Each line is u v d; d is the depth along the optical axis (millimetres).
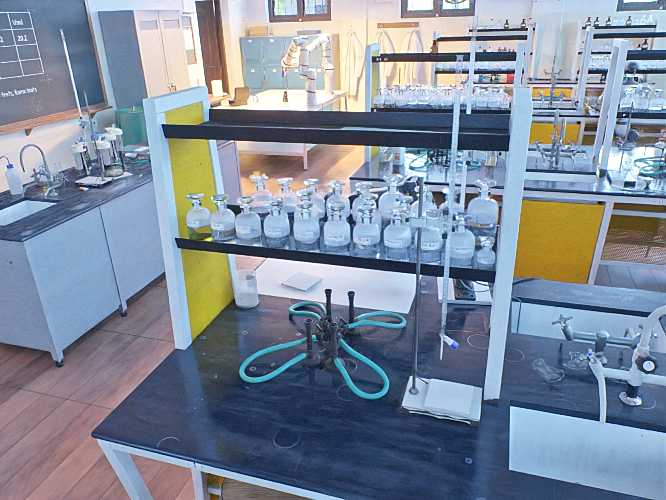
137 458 2333
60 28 5249
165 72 6186
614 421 1350
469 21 7914
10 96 4793
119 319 3430
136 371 2914
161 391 1498
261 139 1386
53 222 2809
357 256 1404
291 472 1217
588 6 7382
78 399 2713
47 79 5159
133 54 5770
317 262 1455
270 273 2163
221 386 1510
